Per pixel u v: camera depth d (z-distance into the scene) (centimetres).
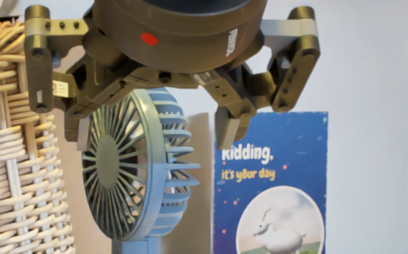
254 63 130.8
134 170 68.4
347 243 138.2
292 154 117.7
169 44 45.6
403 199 141.1
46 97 53.7
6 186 60.8
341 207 137.4
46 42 50.1
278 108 55.4
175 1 43.9
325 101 135.2
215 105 129.2
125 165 67.0
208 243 130.3
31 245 61.3
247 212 115.8
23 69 62.1
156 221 67.3
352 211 138.1
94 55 50.7
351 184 137.7
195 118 128.3
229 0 44.1
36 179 62.6
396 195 140.6
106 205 69.8
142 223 66.5
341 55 135.6
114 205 68.7
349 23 135.7
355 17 136.0
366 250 139.4
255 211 116.2
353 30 136.0
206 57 46.6
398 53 139.0
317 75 134.5
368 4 136.6
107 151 69.1
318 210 119.7
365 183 138.5
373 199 139.2
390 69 138.7
